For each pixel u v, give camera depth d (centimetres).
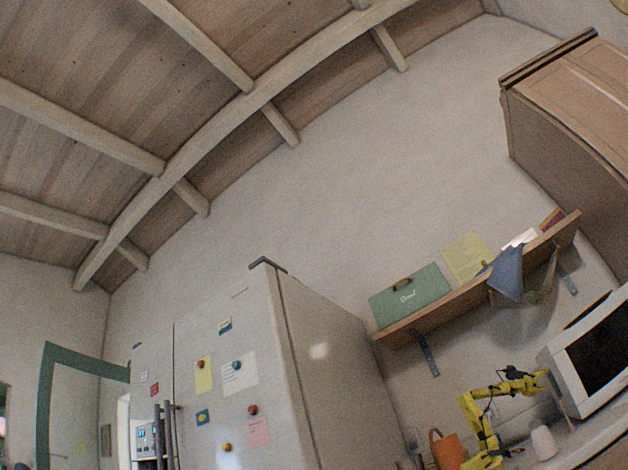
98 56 160.2
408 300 119.1
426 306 111.5
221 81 232.5
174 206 314.1
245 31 201.0
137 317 299.7
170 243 329.1
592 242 99.5
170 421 81.0
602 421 41.6
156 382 101.5
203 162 289.2
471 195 149.4
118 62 173.5
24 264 270.4
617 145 67.4
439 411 110.7
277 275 102.0
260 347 81.4
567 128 83.4
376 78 252.7
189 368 94.2
